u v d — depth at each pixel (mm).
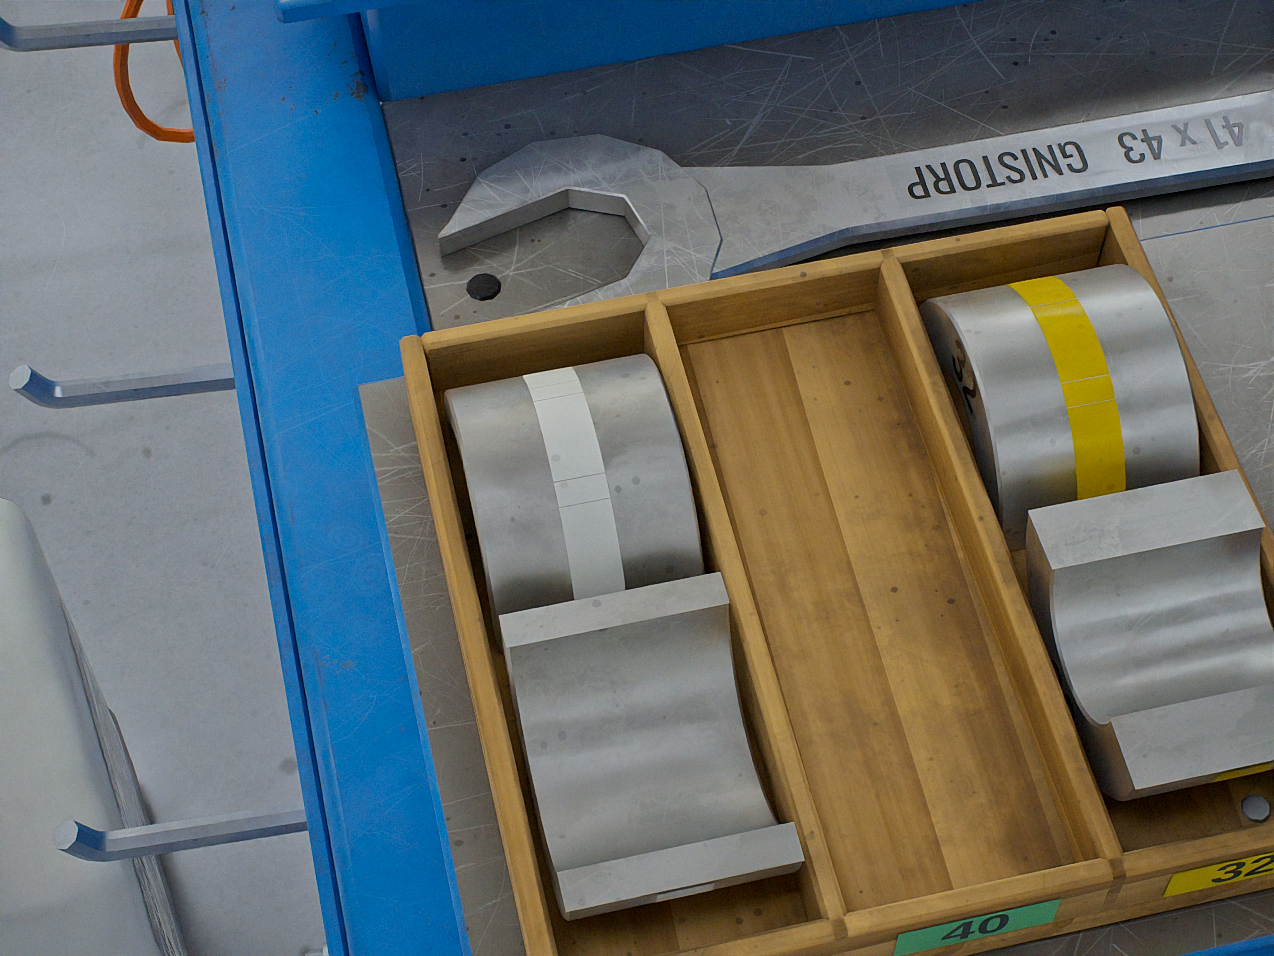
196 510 1808
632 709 567
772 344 649
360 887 633
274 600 696
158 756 1689
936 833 565
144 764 1685
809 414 635
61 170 2005
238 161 780
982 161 771
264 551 706
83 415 1860
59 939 1203
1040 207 764
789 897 556
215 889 1630
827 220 757
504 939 561
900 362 636
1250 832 541
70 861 1208
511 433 587
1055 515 573
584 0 783
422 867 636
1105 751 548
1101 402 596
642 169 768
